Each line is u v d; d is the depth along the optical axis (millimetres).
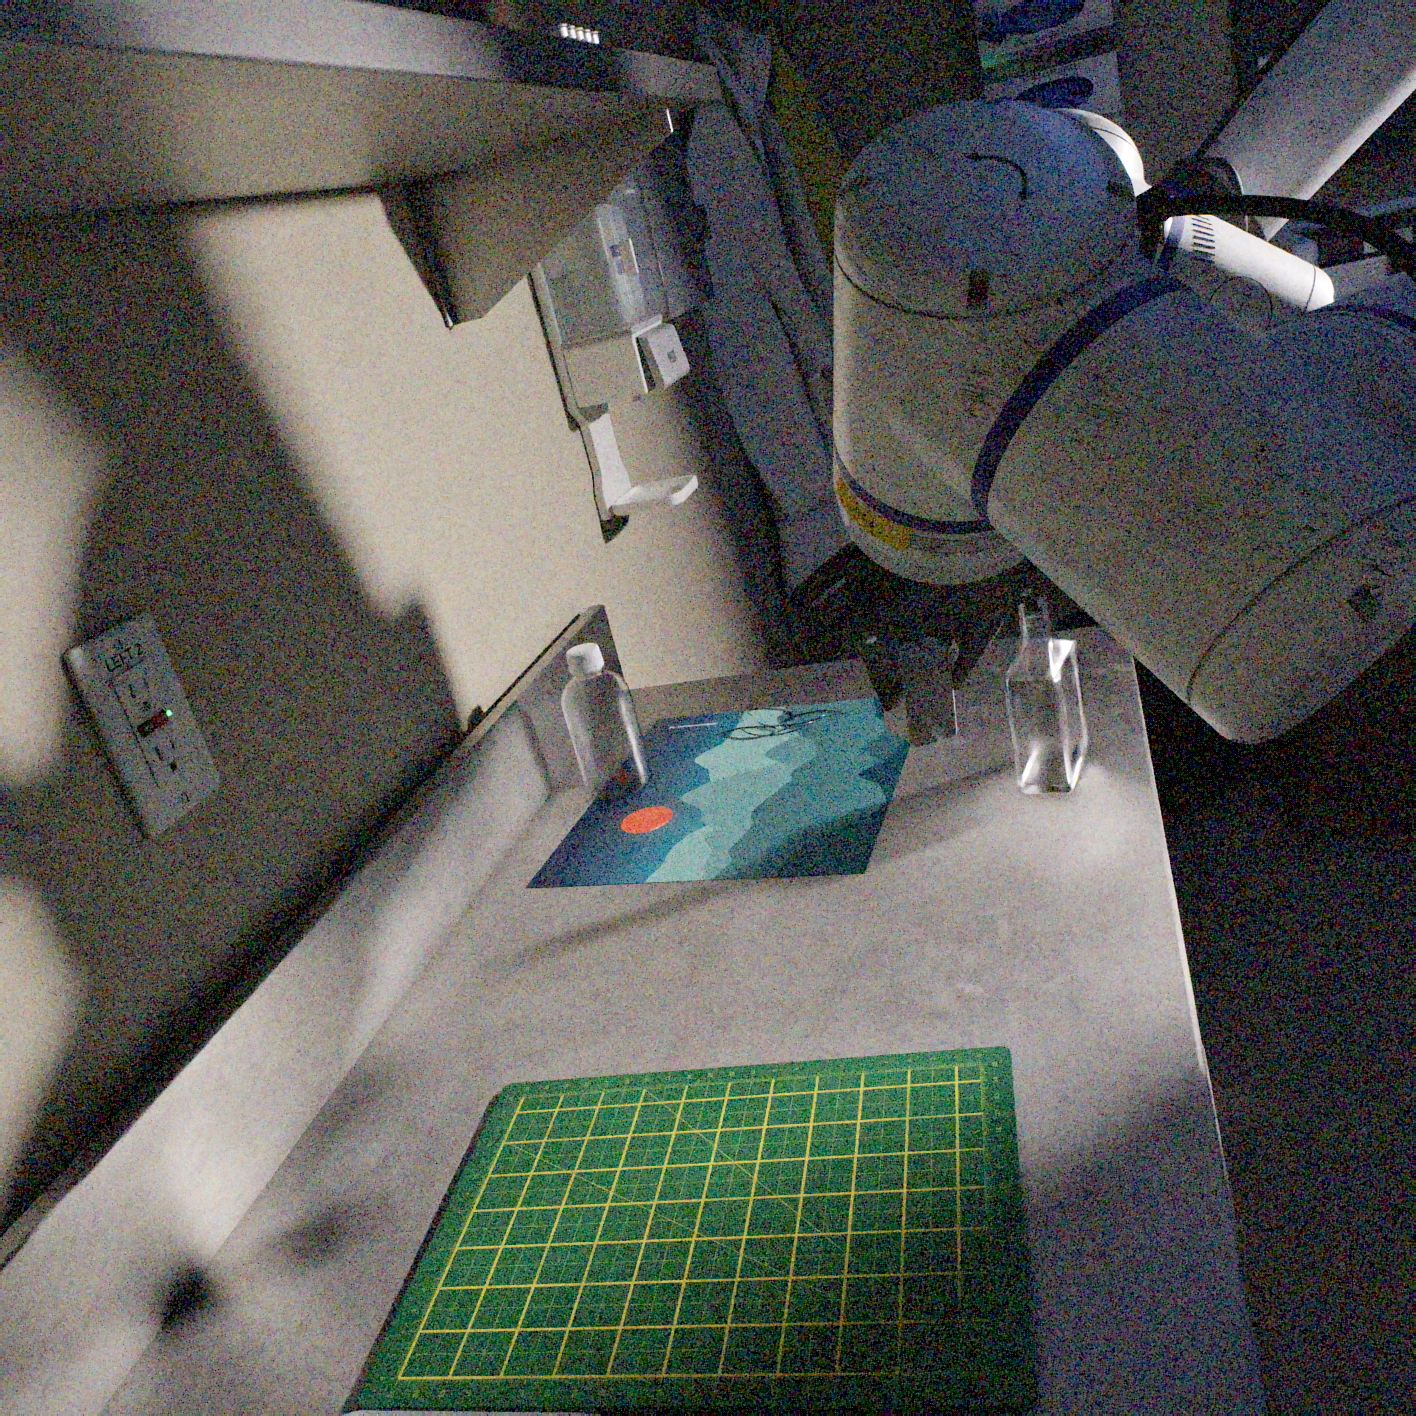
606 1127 700
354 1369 588
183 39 399
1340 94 858
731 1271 584
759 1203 620
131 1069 683
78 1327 595
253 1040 734
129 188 669
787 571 2183
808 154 2294
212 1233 685
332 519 925
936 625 622
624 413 1554
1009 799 941
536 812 1124
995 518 436
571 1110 721
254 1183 721
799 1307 556
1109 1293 529
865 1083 682
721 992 799
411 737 995
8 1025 612
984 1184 596
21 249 675
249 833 797
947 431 430
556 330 1342
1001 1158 609
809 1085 692
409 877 913
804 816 995
